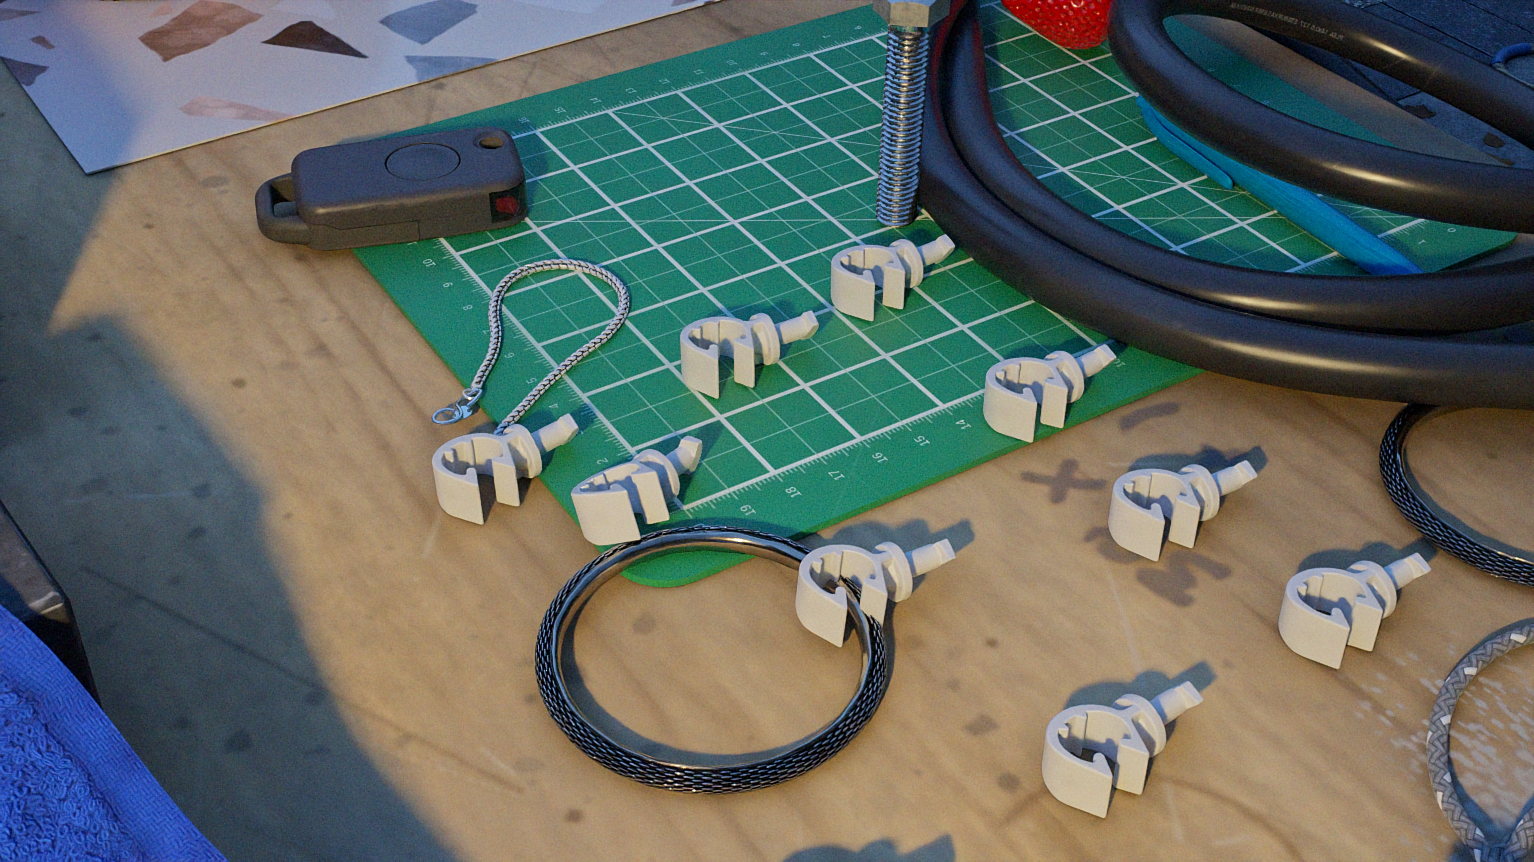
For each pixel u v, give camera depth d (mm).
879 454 455
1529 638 408
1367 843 367
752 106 591
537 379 477
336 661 401
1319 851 366
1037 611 417
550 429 448
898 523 439
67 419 465
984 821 370
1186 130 518
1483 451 465
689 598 418
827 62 615
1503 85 602
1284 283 482
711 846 364
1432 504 448
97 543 429
